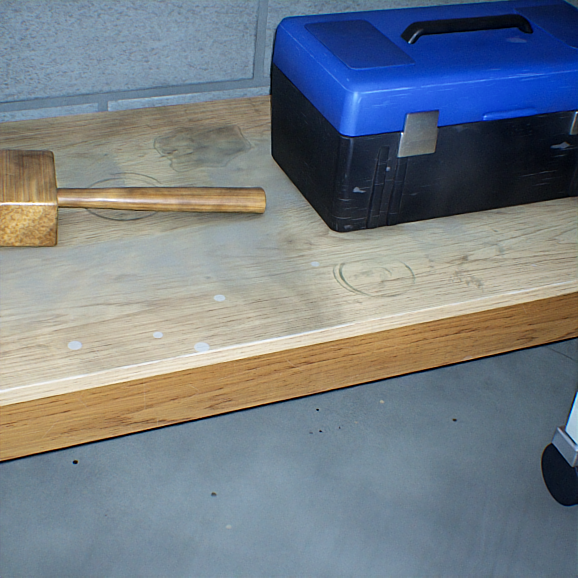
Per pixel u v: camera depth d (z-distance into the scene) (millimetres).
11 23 1286
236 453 1182
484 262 1129
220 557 1058
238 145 1305
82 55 1346
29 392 911
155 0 1342
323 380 1057
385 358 1074
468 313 1077
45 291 1021
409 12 1231
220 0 1378
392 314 1037
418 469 1184
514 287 1094
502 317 1110
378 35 1157
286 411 1246
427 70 1093
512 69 1118
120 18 1337
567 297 1133
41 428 947
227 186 1219
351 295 1058
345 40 1137
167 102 1433
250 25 1415
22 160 1113
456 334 1096
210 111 1378
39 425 944
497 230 1187
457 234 1172
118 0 1323
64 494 1110
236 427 1217
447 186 1170
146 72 1394
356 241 1143
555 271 1126
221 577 1037
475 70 1104
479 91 1107
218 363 987
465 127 1126
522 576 1069
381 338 1055
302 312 1028
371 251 1129
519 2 1291
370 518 1118
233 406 1027
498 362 1357
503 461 1206
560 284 1108
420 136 1102
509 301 1091
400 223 1178
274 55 1208
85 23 1323
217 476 1150
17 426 935
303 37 1145
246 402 1031
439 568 1069
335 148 1096
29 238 1071
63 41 1325
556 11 1269
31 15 1290
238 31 1414
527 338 1146
